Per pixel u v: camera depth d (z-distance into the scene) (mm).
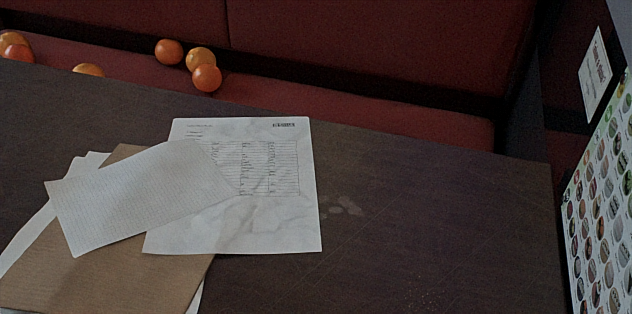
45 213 672
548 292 623
